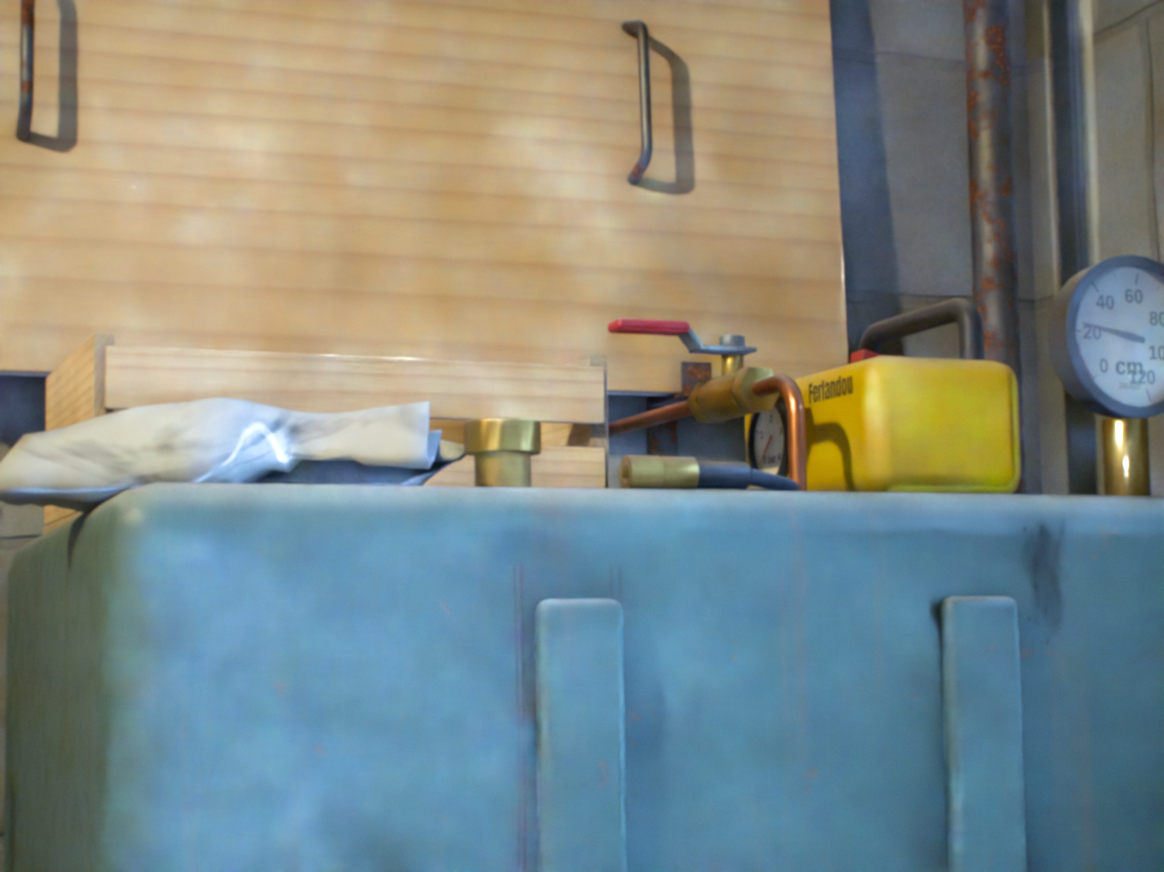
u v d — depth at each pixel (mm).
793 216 1502
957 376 1080
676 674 863
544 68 1447
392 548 823
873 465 1061
